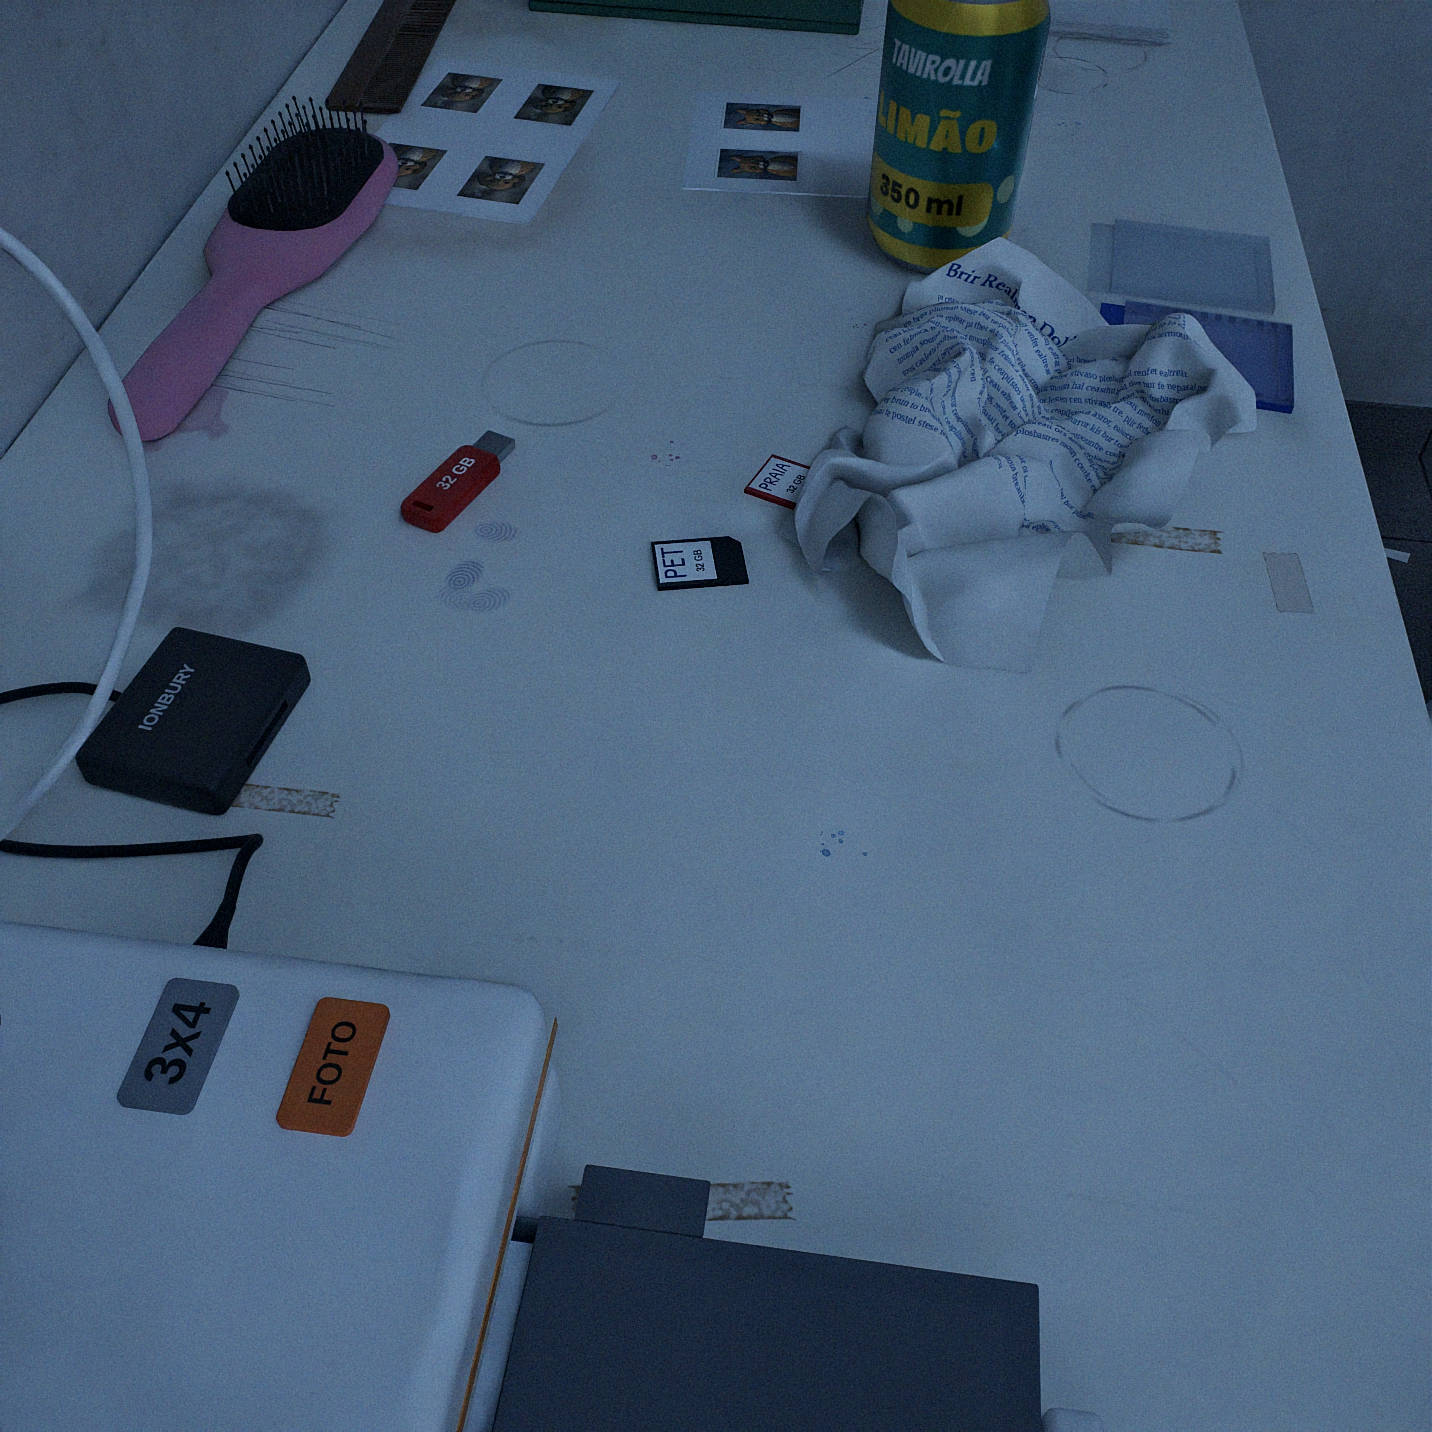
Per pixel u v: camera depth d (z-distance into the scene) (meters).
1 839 0.391
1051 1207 0.350
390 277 0.625
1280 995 0.392
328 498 0.525
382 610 0.486
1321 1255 0.344
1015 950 0.400
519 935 0.400
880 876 0.416
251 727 0.432
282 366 0.579
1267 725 0.458
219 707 0.437
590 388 0.573
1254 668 0.475
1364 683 0.471
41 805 0.428
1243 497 0.535
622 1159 0.357
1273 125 1.541
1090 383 0.557
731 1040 0.379
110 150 0.596
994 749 0.449
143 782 0.421
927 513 0.500
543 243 0.646
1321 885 0.416
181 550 0.504
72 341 0.583
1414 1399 0.322
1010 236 0.658
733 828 0.427
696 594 0.494
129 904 0.405
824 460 0.501
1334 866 0.421
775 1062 0.375
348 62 0.757
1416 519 1.734
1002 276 0.588
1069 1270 0.340
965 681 0.469
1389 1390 0.323
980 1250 0.343
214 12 0.672
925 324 0.565
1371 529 0.523
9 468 0.533
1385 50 1.470
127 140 0.608
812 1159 0.358
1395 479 1.785
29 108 0.537
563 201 0.672
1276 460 0.550
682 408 0.565
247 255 0.601
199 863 0.415
